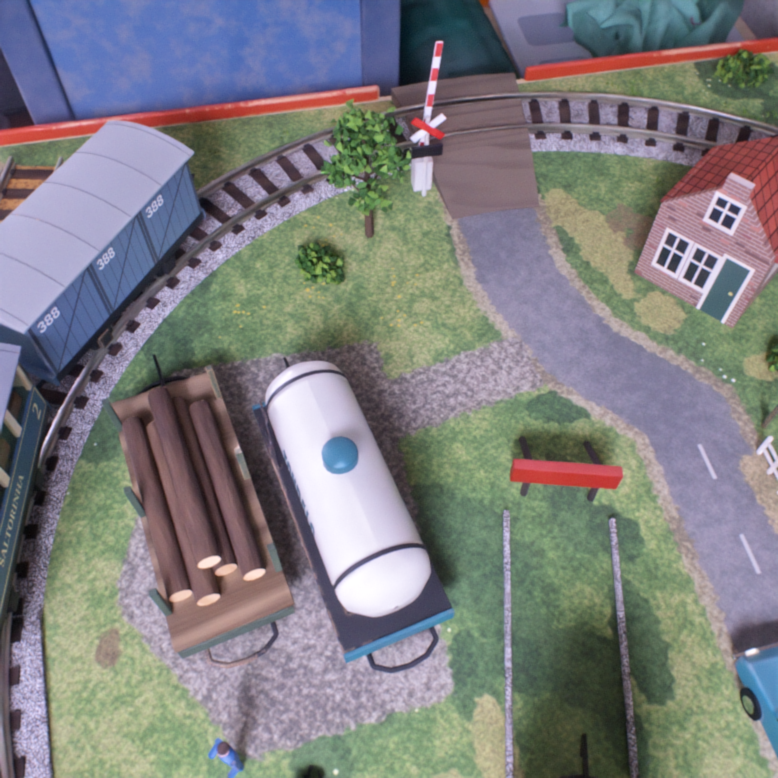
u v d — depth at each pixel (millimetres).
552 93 563
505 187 522
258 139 555
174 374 445
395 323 465
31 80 578
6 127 1055
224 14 572
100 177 413
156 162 423
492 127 543
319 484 335
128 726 344
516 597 374
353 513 324
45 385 437
